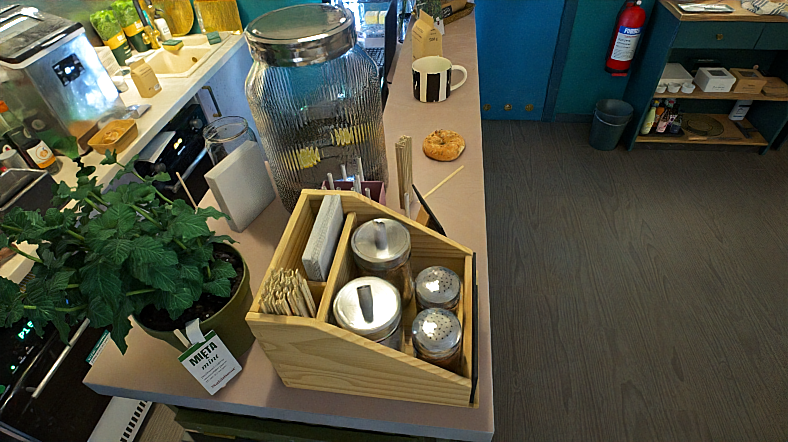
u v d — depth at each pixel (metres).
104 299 0.348
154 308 0.475
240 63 2.245
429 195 0.749
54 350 1.211
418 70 1.005
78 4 1.832
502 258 2.135
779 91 2.303
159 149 1.634
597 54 2.631
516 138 2.900
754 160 2.558
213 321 0.452
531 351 1.757
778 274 1.934
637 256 2.079
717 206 2.291
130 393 0.531
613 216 2.293
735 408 1.520
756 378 1.592
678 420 1.509
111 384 0.525
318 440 0.644
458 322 0.439
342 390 0.490
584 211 2.337
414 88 0.985
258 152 0.698
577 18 2.493
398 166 0.659
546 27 2.559
